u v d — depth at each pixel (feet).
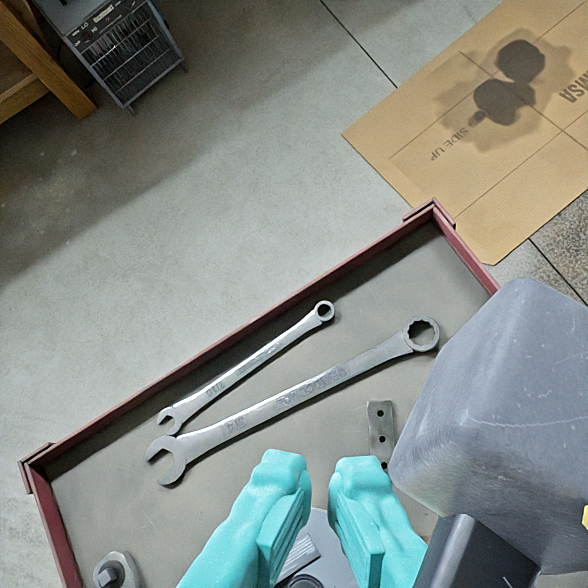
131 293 4.971
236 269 4.793
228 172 5.143
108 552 1.545
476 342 0.205
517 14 4.928
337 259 4.594
